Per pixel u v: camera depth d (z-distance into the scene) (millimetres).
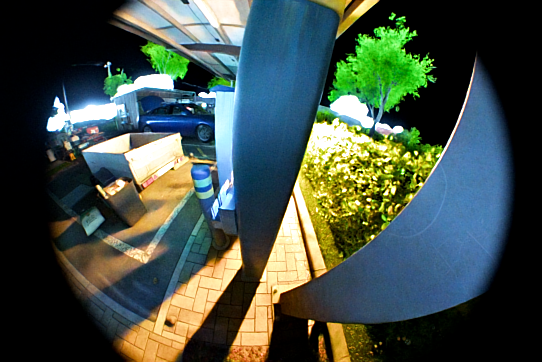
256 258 512
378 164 875
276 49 115
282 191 269
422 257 82
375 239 173
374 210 785
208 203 647
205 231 1070
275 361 288
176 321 348
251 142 199
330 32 96
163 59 6185
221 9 585
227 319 487
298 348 374
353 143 1159
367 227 817
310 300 323
